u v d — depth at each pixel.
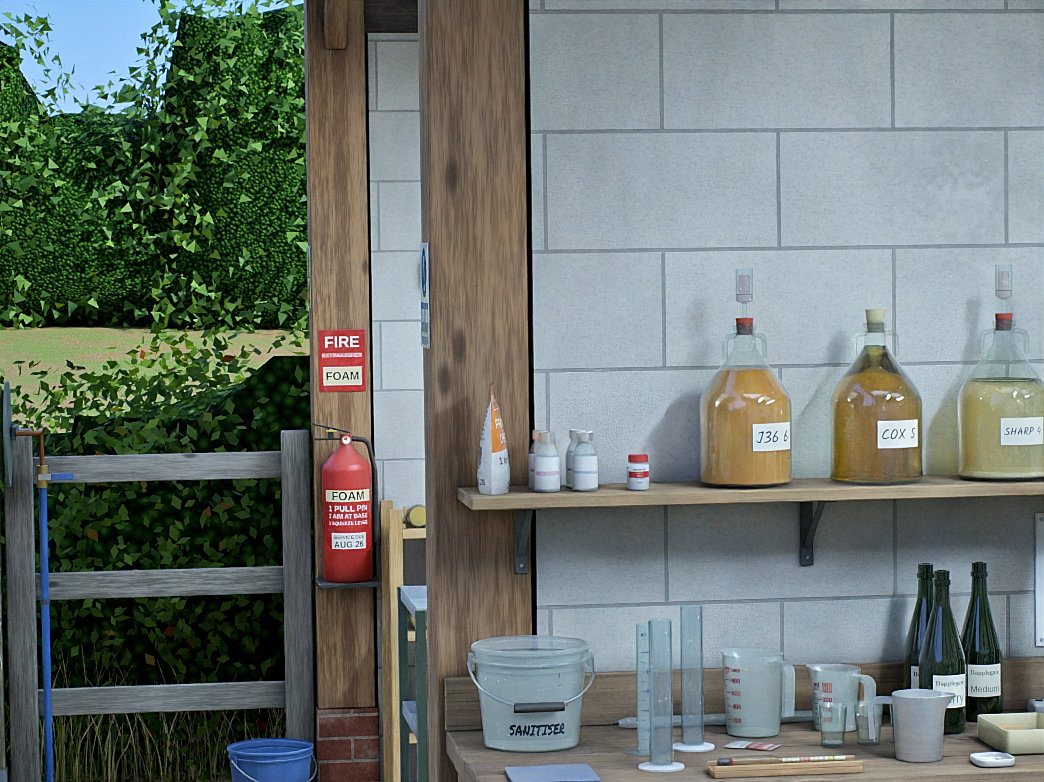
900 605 5.221
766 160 5.138
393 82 8.675
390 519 8.351
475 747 4.921
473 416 5.082
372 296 8.702
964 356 5.213
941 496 4.988
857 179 5.165
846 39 5.147
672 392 5.136
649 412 5.132
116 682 9.328
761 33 5.124
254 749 8.695
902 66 5.165
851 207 5.166
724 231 5.134
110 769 9.181
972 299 5.209
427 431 5.162
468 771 4.755
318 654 8.736
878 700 4.757
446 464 5.079
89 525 9.262
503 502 4.874
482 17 5.044
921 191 5.184
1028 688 5.238
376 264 8.698
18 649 8.658
